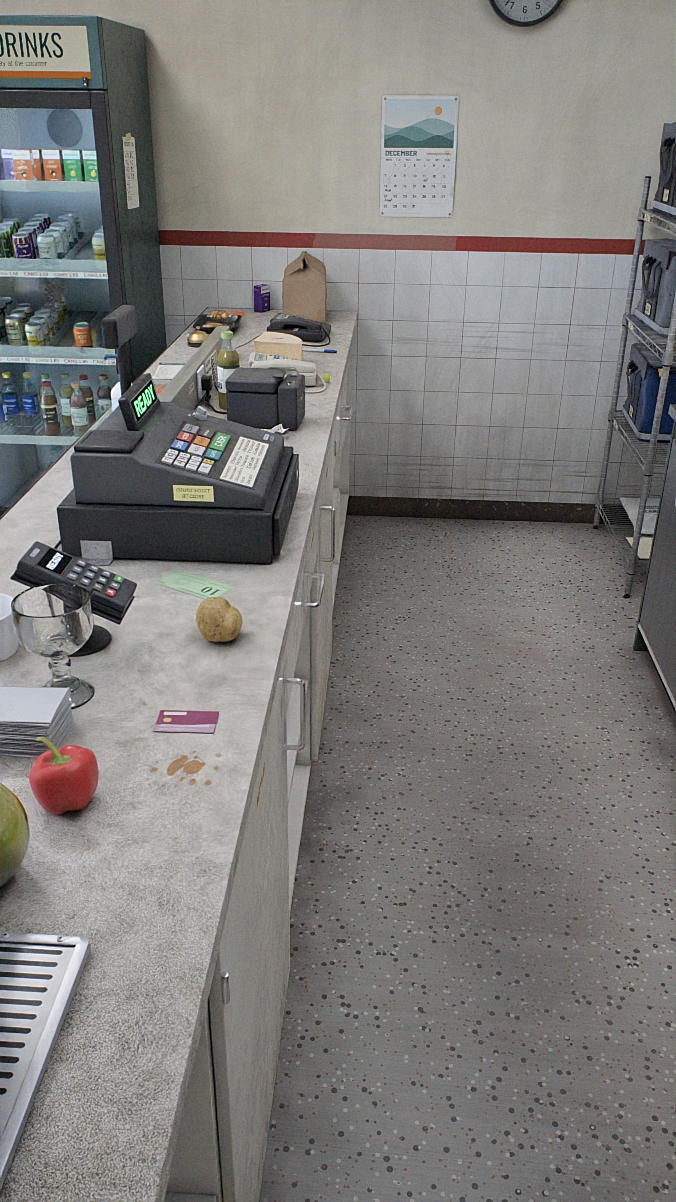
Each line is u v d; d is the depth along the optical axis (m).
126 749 1.303
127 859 1.113
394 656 3.399
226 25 3.658
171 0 3.631
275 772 1.571
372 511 4.551
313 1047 1.984
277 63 3.706
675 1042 2.005
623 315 4.007
